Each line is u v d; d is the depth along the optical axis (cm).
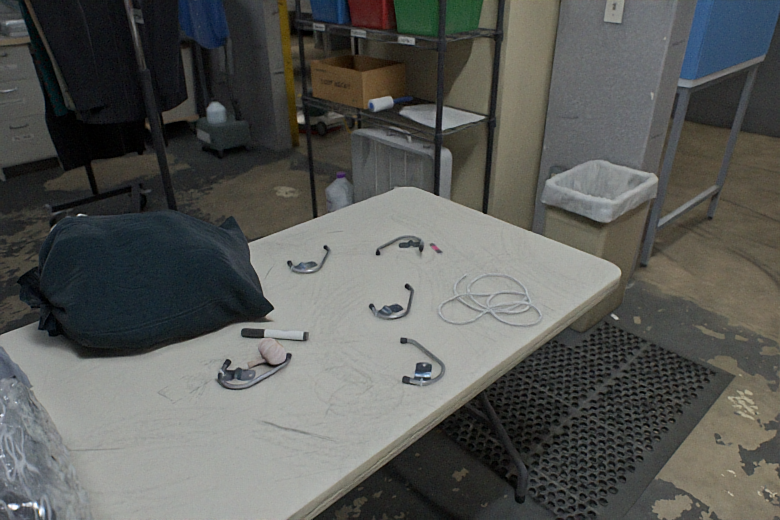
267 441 90.4
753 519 159.7
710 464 176.4
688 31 217.5
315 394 99.6
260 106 437.1
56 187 381.1
